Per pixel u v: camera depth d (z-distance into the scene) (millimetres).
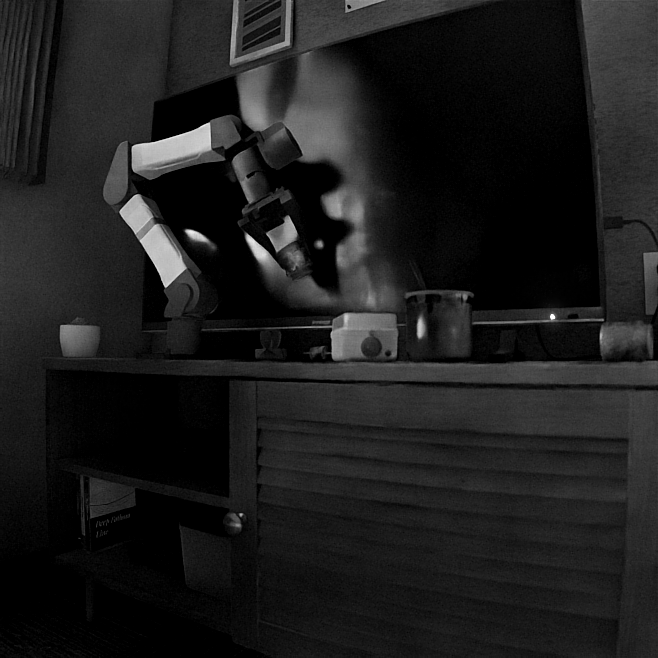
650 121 887
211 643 946
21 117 1015
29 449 1115
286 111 1005
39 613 1009
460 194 832
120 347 1366
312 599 672
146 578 909
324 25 1243
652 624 477
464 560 586
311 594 676
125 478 896
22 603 1045
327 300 940
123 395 1168
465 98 833
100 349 1307
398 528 628
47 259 1170
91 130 1275
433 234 851
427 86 866
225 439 1227
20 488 1088
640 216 894
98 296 1304
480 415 579
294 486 694
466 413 587
